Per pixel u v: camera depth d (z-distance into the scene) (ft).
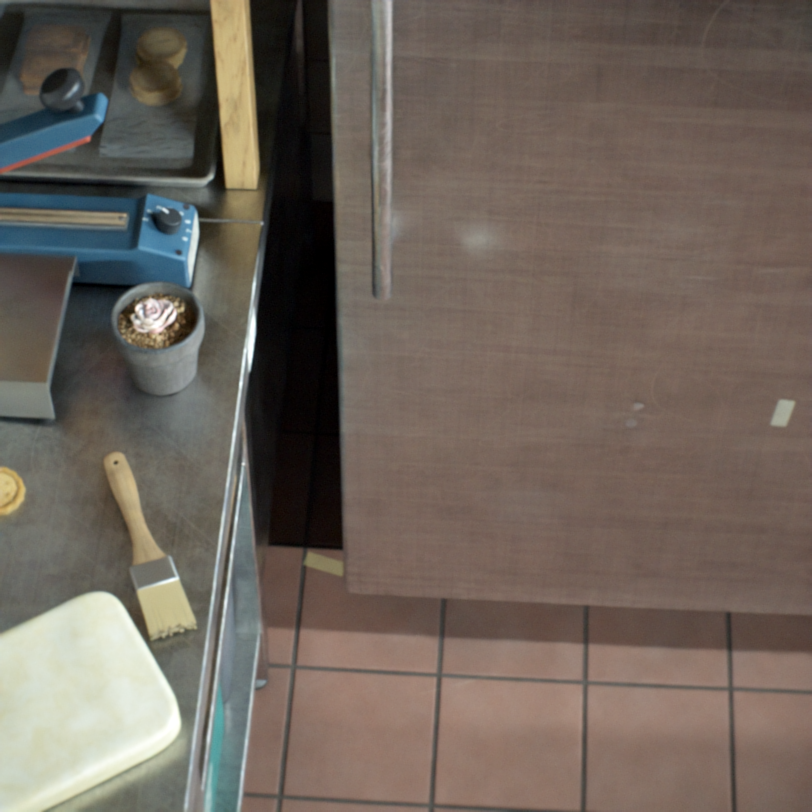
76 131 6.719
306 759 9.336
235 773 8.753
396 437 8.418
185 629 6.340
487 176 7.249
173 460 6.736
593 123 7.016
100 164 7.554
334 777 9.277
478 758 9.322
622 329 7.808
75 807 5.969
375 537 8.967
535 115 7.009
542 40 6.752
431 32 6.765
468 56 6.831
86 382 6.940
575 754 9.323
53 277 7.012
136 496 6.615
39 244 7.070
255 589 8.899
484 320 7.830
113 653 6.182
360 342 7.983
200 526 6.575
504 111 7.007
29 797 5.894
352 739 9.396
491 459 8.482
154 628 6.292
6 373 6.760
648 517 8.707
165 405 6.875
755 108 6.901
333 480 10.292
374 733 9.414
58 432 6.814
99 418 6.846
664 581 9.061
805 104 6.868
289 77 9.532
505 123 7.049
